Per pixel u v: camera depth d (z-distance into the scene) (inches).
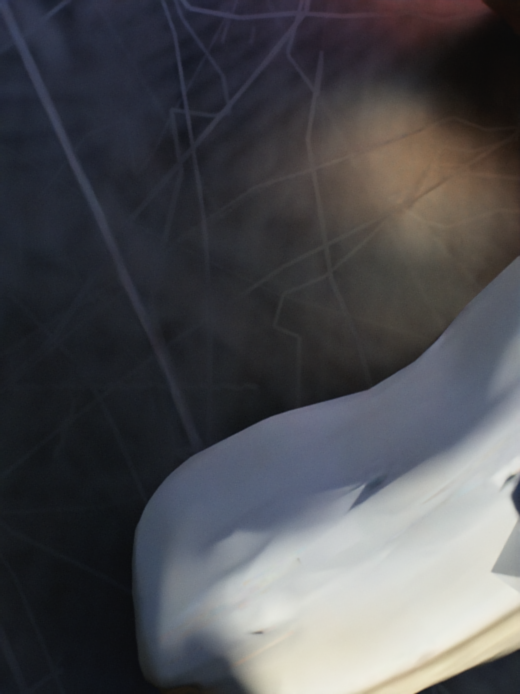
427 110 4.37
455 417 3.19
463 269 4.27
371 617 3.14
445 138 4.35
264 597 3.23
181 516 3.47
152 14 4.37
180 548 3.42
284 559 3.22
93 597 4.00
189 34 4.37
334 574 3.17
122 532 4.04
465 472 3.11
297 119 4.33
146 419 4.11
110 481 4.07
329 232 4.27
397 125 4.35
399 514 3.14
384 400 3.35
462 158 4.34
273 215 4.27
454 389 3.25
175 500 3.52
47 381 4.12
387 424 3.29
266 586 3.23
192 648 3.31
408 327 4.22
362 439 3.30
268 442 3.44
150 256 4.21
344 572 3.16
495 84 4.40
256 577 3.25
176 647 3.33
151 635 3.38
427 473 3.15
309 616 3.18
